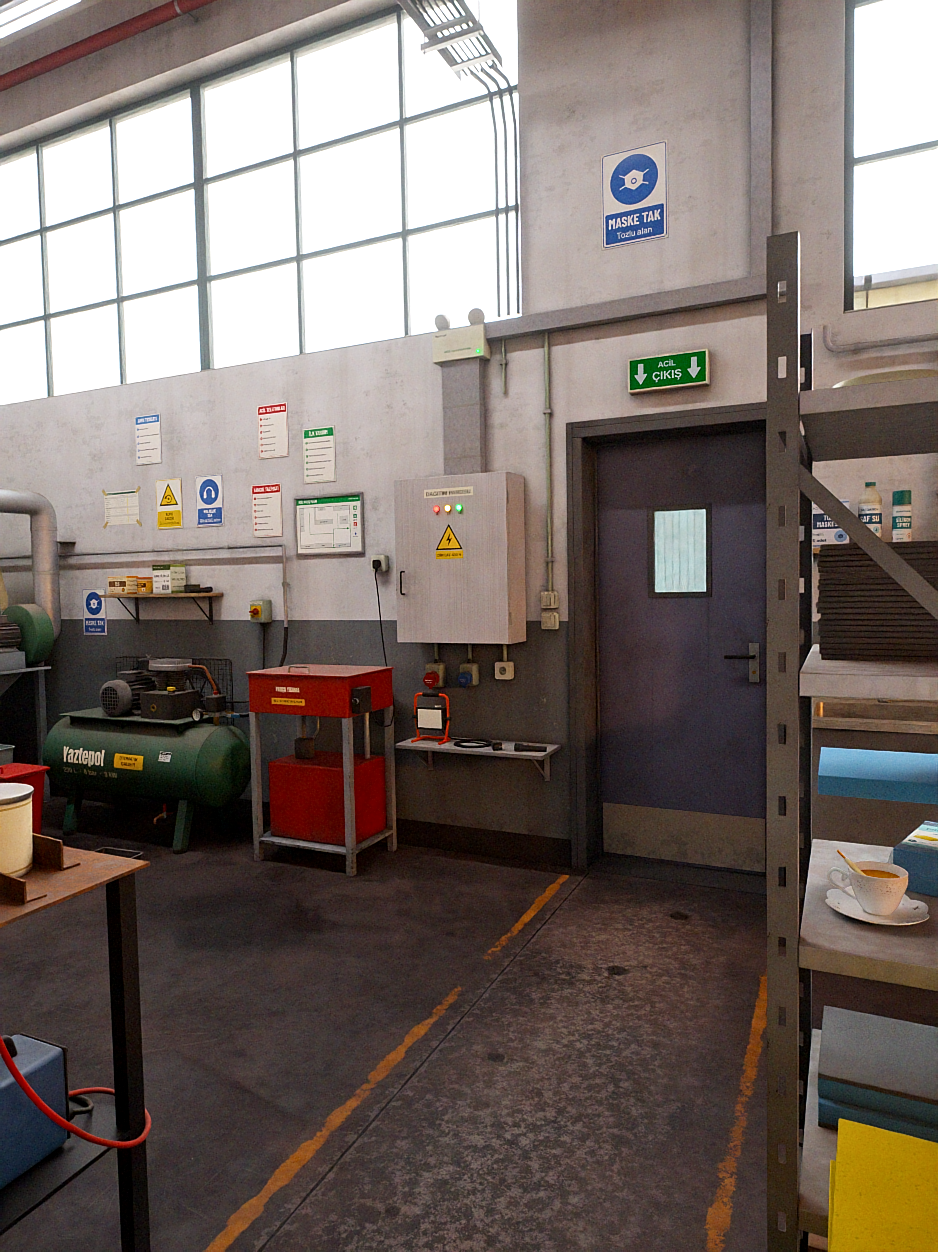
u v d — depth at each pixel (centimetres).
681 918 327.9
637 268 358.7
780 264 107.4
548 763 388.4
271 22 434.5
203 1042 245.3
